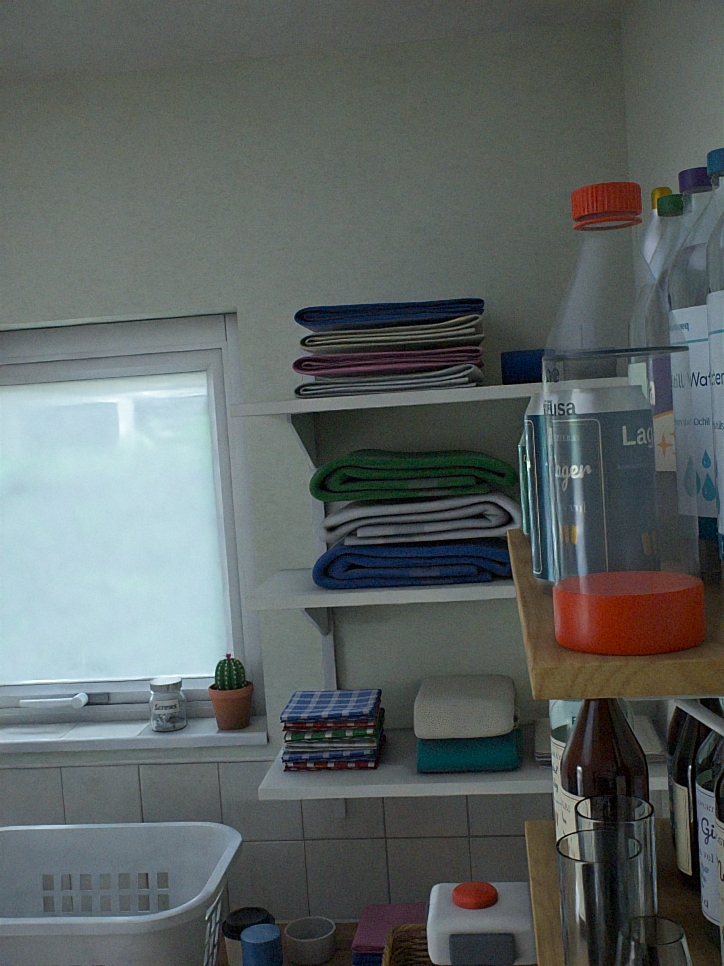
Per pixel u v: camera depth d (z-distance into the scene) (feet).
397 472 5.552
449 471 5.527
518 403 6.294
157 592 7.090
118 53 6.099
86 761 6.741
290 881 6.644
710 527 2.626
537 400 2.625
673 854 3.762
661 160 5.069
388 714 6.505
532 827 4.084
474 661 6.425
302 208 6.360
